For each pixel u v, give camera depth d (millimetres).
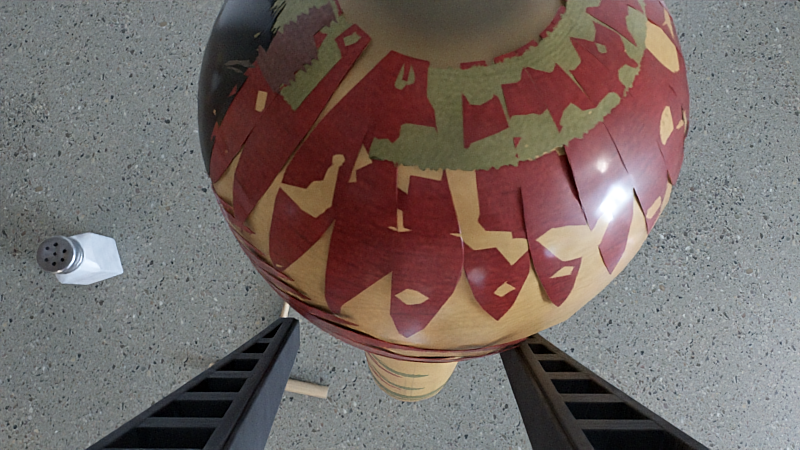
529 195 71
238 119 80
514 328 93
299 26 76
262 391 97
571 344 655
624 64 75
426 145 70
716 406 650
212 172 89
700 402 650
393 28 74
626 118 75
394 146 70
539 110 71
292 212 77
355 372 640
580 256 78
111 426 620
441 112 70
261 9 81
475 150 70
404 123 70
